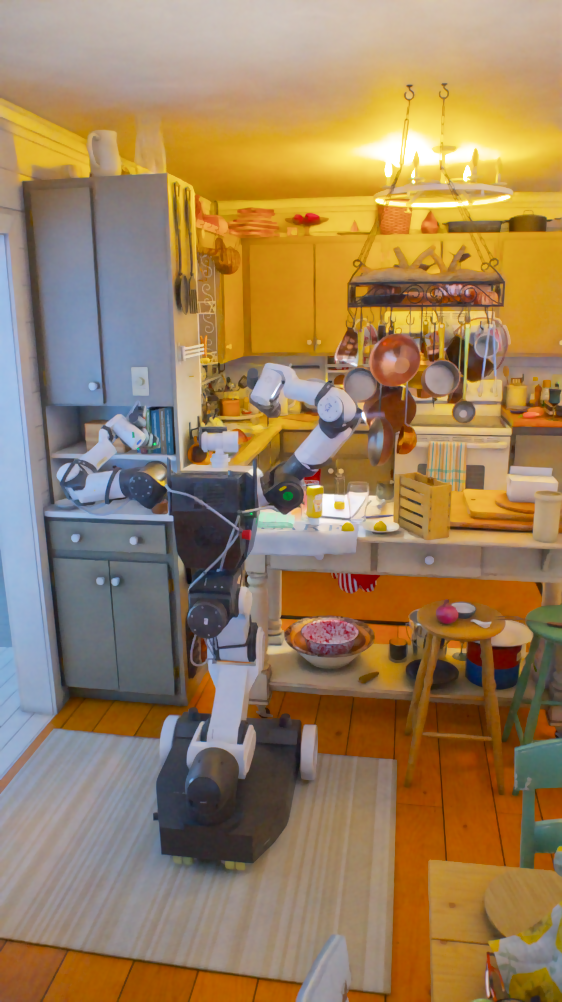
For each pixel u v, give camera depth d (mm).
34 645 3110
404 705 3234
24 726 3099
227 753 2319
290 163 3954
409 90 2515
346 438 2211
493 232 4915
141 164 3907
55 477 3114
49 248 2809
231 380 5761
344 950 974
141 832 2455
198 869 2289
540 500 2566
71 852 2362
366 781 2710
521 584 4572
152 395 2915
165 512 2949
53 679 3148
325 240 5085
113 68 2281
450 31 1992
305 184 4679
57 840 2417
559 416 4895
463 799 2608
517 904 1169
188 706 3250
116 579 3018
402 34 2017
